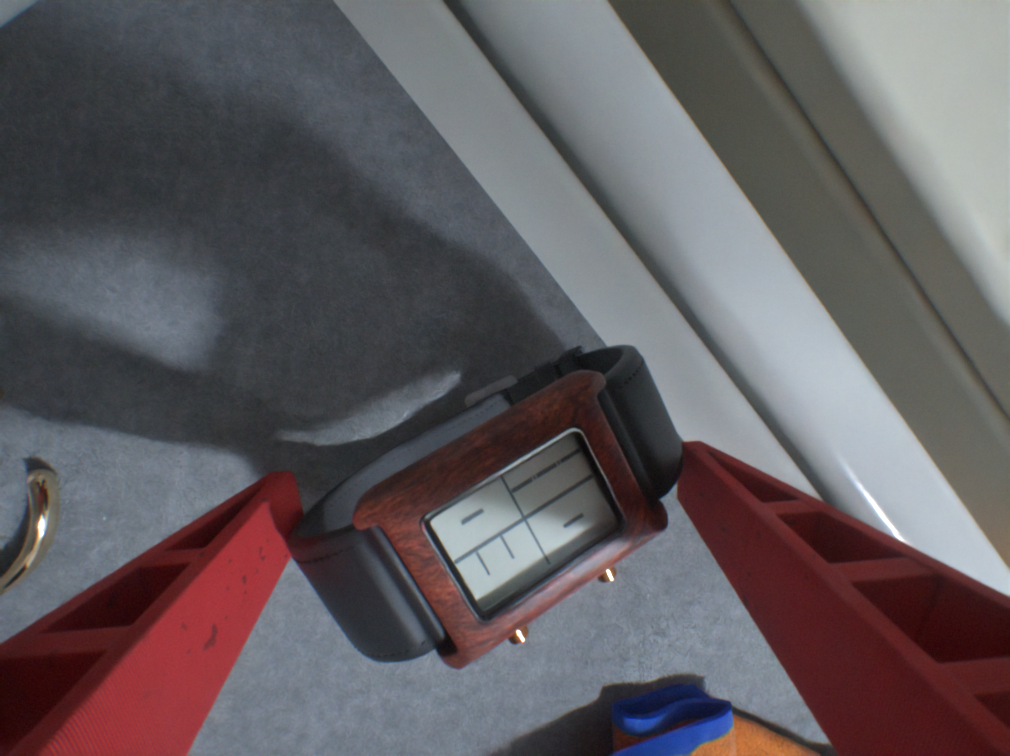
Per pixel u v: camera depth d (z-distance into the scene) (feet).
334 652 0.409
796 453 0.524
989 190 0.516
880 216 0.582
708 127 0.701
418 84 0.413
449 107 0.418
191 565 0.224
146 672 0.182
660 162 0.455
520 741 0.435
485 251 0.417
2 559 0.365
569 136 0.455
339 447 0.402
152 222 0.373
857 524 0.229
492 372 0.421
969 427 0.697
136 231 0.371
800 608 0.209
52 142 0.361
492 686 0.433
